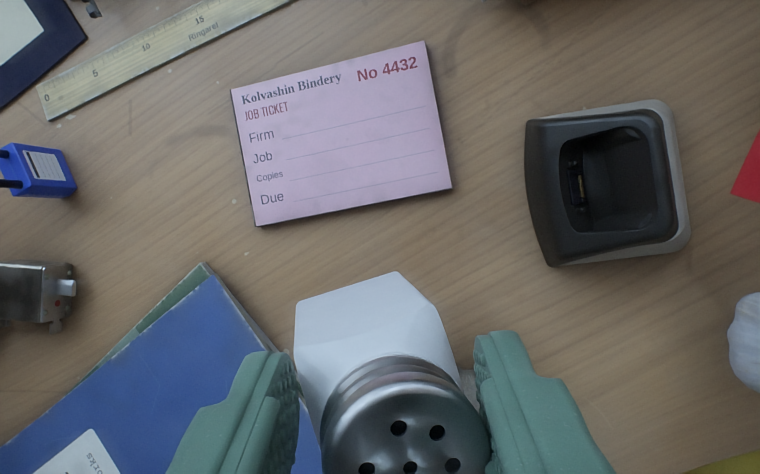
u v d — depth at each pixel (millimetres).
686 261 320
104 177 403
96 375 390
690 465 321
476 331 346
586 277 332
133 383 382
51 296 389
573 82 333
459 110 347
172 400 375
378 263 359
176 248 390
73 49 406
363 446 111
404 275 356
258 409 106
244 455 93
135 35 393
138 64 392
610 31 328
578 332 333
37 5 410
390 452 112
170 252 391
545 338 337
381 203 359
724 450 317
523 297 340
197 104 386
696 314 319
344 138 354
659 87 322
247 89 368
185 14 384
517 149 340
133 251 398
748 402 314
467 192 347
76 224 408
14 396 421
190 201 388
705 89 317
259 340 361
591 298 332
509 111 341
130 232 398
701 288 318
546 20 336
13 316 386
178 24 385
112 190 401
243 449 94
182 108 388
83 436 392
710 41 316
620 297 328
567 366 335
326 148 357
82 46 406
